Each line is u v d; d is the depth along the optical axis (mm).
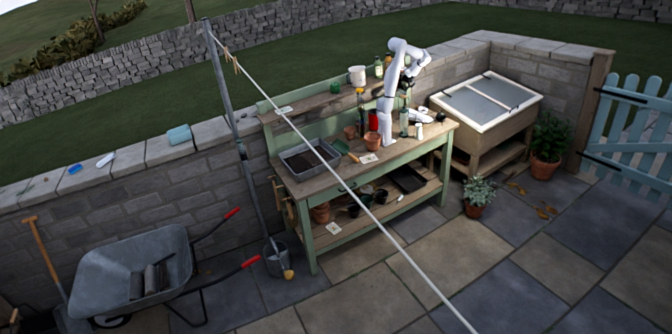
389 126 2027
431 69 2621
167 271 2053
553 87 2293
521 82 2584
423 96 2695
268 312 1943
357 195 2475
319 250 2082
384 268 2057
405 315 1697
